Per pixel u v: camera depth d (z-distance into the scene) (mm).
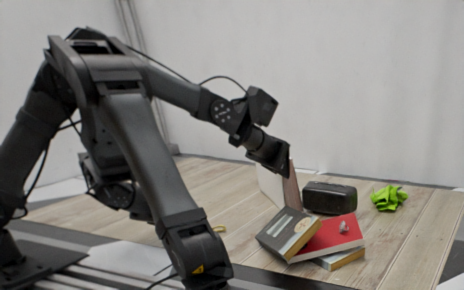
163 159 570
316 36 1265
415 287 804
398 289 797
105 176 800
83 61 542
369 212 1146
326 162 1461
